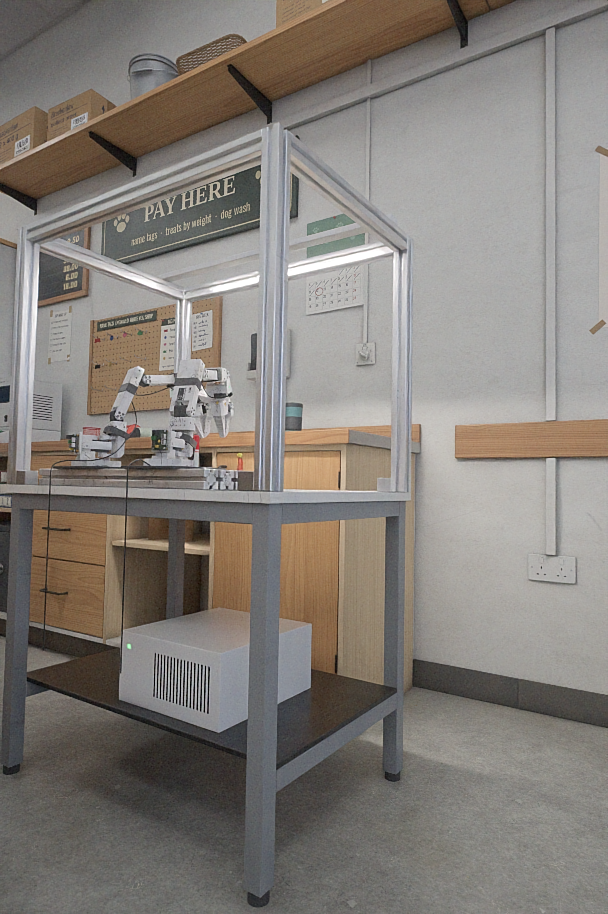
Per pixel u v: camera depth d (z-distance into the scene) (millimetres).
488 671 2042
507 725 1837
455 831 1263
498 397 2072
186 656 1247
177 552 1937
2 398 3101
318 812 1326
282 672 1366
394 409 1529
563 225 1985
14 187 3528
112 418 1438
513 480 2030
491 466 2073
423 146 2277
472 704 2010
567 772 1538
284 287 1080
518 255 2060
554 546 1929
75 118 3021
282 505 1084
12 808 1318
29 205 3638
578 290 1949
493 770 1541
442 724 1835
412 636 2171
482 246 2131
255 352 2591
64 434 3401
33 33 3756
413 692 2117
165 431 1220
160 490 1195
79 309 3386
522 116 2078
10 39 3819
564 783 1480
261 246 1079
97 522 2362
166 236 2996
